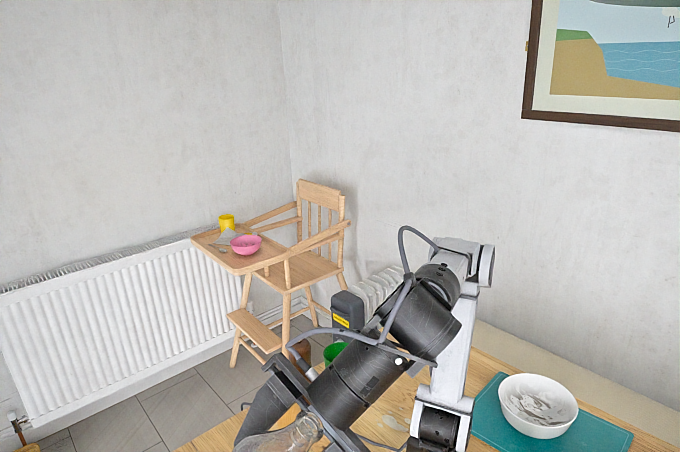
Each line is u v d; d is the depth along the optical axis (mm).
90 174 1674
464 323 670
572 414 805
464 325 670
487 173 1444
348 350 415
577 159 1211
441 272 471
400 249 447
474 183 1493
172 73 1789
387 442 833
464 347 669
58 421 1800
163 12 1703
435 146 1576
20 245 1568
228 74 1957
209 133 1968
